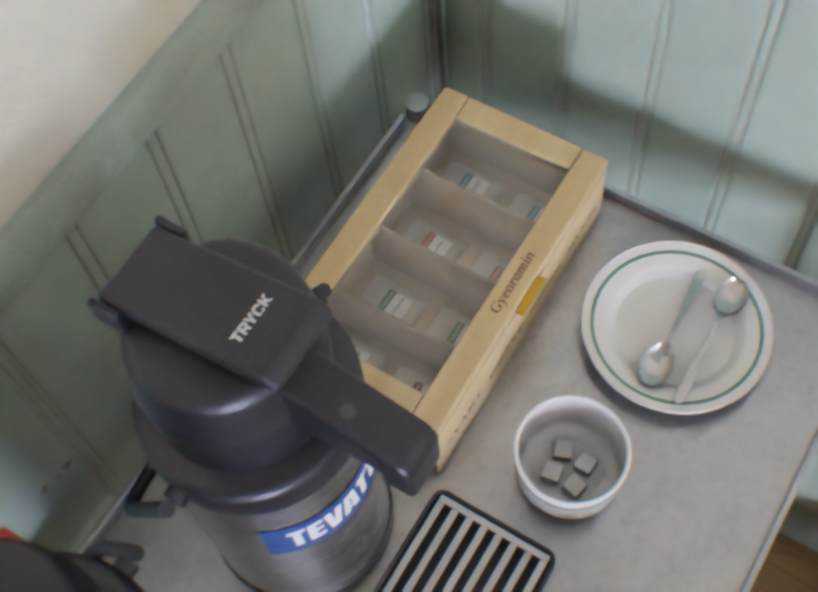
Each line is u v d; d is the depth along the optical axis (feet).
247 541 2.594
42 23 2.331
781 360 3.347
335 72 3.577
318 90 3.530
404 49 3.965
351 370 2.434
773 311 3.423
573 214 3.279
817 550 5.866
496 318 3.135
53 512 3.251
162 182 2.996
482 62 4.141
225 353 1.997
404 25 3.876
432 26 4.092
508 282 3.186
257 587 3.040
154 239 2.175
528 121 4.277
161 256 2.148
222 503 2.336
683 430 3.264
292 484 2.329
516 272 3.199
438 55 4.273
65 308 2.847
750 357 3.298
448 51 4.203
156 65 2.711
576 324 3.442
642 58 3.647
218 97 3.036
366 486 2.690
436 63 4.283
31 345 2.789
